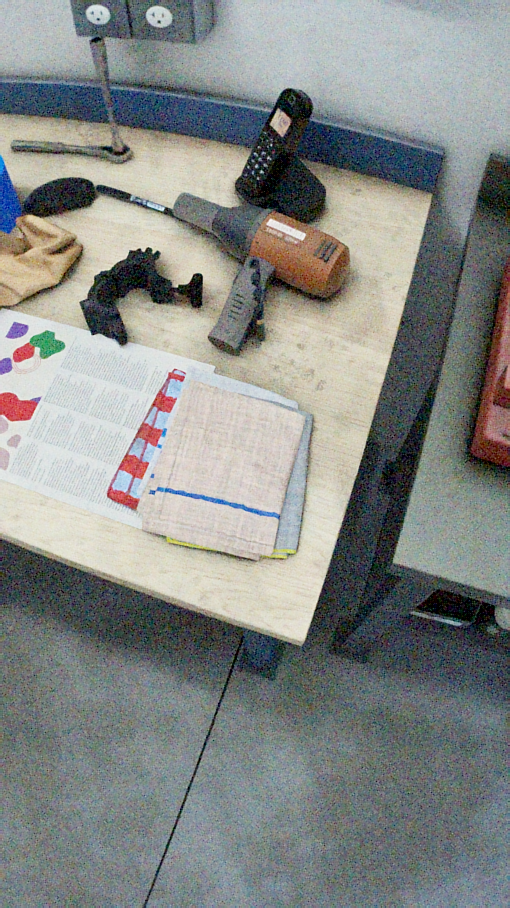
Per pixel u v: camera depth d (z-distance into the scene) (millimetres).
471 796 1387
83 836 1370
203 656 1534
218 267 844
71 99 928
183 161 922
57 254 836
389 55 722
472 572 669
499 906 1261
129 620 1568
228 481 705
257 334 789
